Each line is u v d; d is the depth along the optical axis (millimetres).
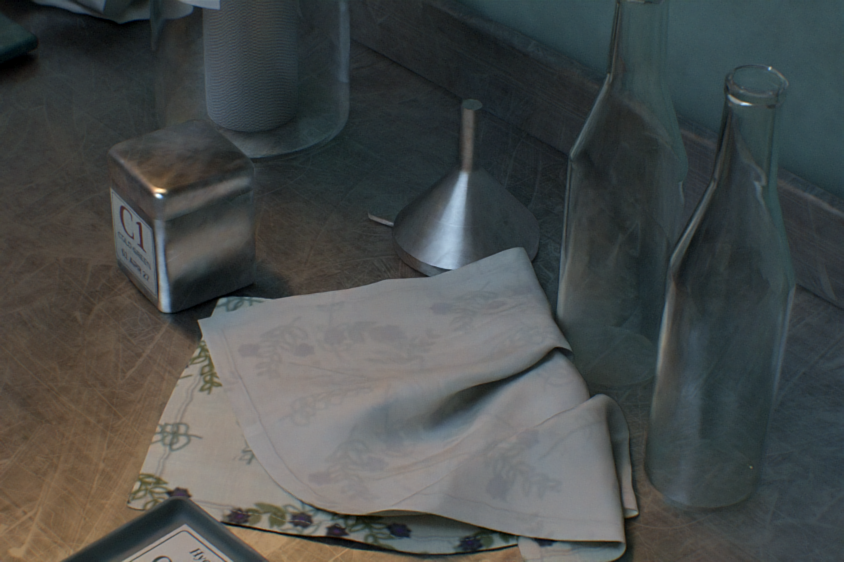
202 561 850
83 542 866
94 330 1002
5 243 1068
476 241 1040
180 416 942
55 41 1271
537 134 1169
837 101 995
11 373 969
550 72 1137
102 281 1039
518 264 1033
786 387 973
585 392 934
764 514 891
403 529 878
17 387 960
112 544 854
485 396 949
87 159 1145
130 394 958
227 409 946
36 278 1040
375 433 923
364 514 866
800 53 1002
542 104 1154
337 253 1066
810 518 889
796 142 1030
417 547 868
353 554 865
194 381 964
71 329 1002
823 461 924
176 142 1010
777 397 966
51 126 1177
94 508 886
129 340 995
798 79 1011
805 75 1006
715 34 1045
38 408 946
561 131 1151
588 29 1122
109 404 951
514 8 1165
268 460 912
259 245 1071
